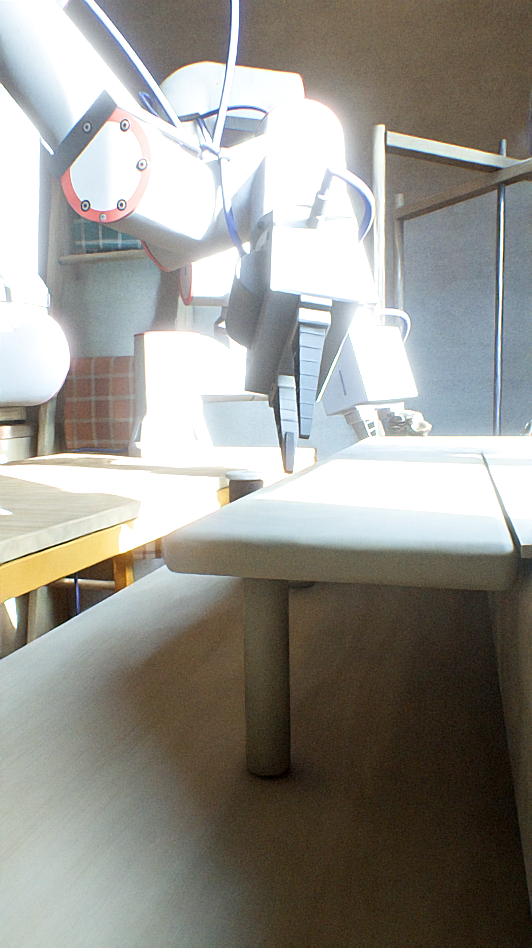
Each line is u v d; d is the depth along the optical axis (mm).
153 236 563
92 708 255
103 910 154
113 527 645
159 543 1882
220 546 176
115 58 1955
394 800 194
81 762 217
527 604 147
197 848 175
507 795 195
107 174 510
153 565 2092
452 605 373
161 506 732
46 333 801
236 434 1977
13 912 154
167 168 516
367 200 487
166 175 515
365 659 298
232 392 1237
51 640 329
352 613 362
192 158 572
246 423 1965
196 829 182
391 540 166
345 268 472
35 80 533
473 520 188
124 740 231
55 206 1968
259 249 533
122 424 1887
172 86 1036
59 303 1975
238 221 603
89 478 895
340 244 484
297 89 1093
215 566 177
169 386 1183
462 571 161
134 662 300
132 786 203
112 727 240
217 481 878
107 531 634
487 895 157
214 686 273
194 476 897
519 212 1716
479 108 1715
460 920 149
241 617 359
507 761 213
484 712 247
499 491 243
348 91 1794
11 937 147
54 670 292
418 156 1289
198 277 841
